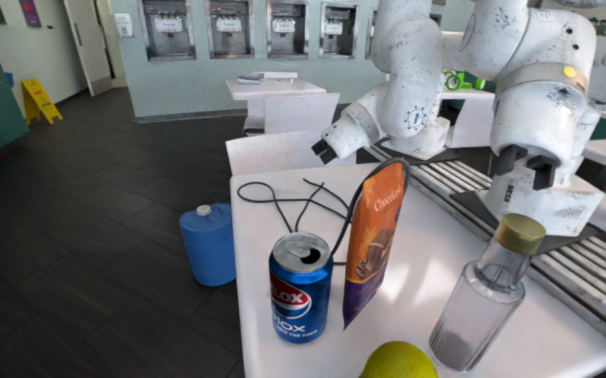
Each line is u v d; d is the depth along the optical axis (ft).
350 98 14.692
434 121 2.172
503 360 0.930
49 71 14.006
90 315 3.707
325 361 0.937
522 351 0.957
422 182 2.013
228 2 11.350
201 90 12.131
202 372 3.145
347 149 1.438
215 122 12.082
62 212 5.868
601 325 1.002
